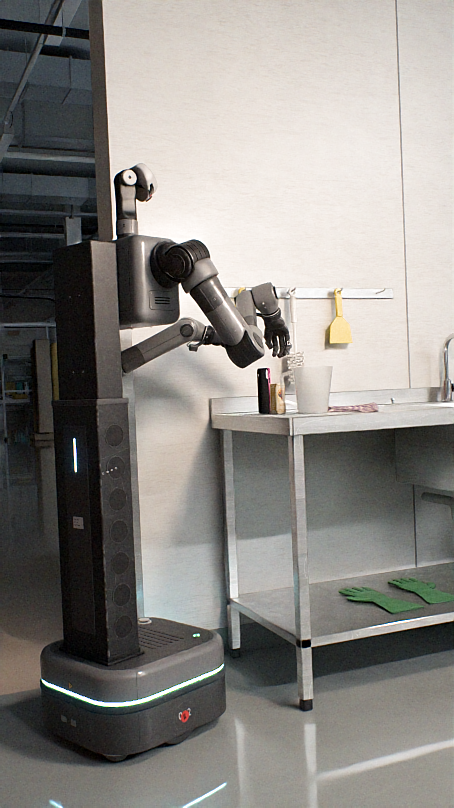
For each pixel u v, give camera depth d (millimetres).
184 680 2248
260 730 2328
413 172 3294
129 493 2252
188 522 2933
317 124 3122
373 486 3234
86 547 2234
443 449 2832
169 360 2900
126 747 2129
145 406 2867
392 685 2625
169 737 2205
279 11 3055
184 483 2926
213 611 2974
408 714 2395
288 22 3070
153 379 2877
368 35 3207
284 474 3081
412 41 3287
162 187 2884
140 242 2244
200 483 2950
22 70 10809
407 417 2547
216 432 2972
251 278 3021
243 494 3016
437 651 2928
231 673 2794
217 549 2978
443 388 3275
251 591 3032
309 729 2321
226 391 2986
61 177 17153
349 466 3191
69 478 2273
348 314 3183
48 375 16211
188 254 2201
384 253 3244
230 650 2957
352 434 3195
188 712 2256
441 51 3342
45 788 2042
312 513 3129
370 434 3227
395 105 3258
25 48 10770
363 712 2423
